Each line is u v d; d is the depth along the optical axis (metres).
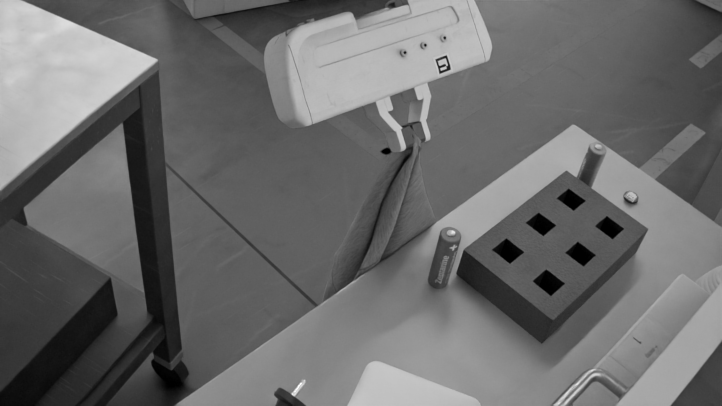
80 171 1.853
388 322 0.696
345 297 0.709
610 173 0.858
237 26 2.307
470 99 2.185
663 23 2.590
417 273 0.736
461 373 0.667
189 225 1.776
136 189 1.134
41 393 1.203
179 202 1.820
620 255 0.730
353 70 0.642
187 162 1.909
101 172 1.858
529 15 2.515
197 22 2.302
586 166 0.795
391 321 0.697
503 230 0.737
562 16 2.536
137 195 1.142
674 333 0.638
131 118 1.038
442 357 0.676
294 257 1.746
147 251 1.223
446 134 2.075
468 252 0.714
